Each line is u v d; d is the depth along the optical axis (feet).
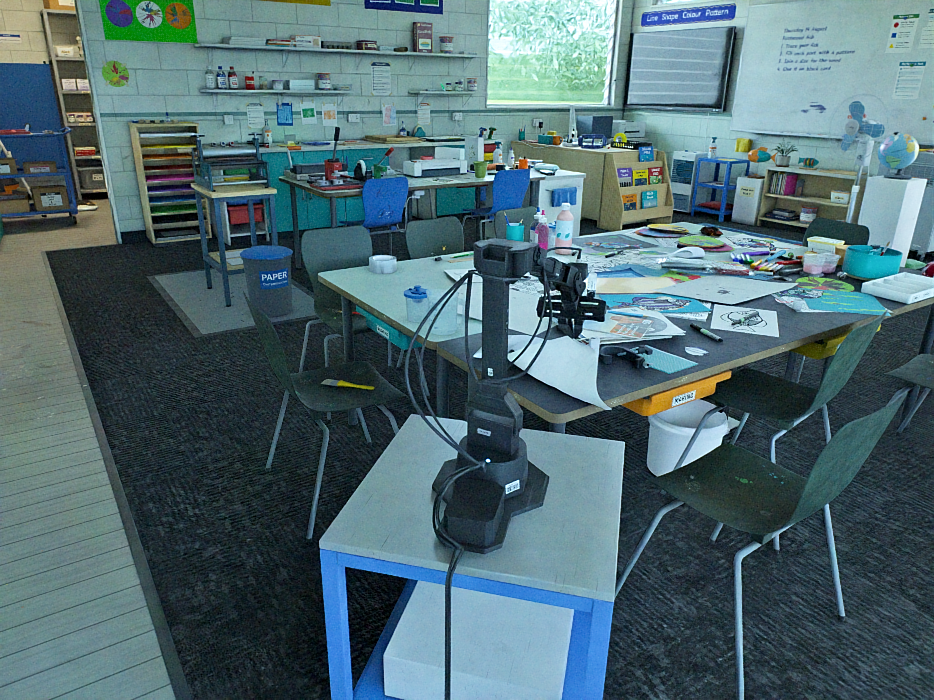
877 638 5.693
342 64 20.909
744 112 23.297
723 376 5.976
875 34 19.440
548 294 3.884
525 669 4.040
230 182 13.308
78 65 25.441
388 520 3.749
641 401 5.668
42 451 8.371
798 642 5.641
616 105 27.524
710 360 5.882
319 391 7.192
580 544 3.575
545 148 23.503
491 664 4.071
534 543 3.577
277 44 19.012
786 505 5.319
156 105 18.475
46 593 6.061
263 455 8.352
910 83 18.933
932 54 18.365
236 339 12.099
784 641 5.649
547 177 17.155
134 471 7.971
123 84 17.897
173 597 6.035
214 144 18.943
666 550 6.740
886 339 12.547
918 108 18.885
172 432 8.867
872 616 5.931
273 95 20.073
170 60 18.326
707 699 5.103
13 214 20.470
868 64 19.742
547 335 3.815
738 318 6.965
